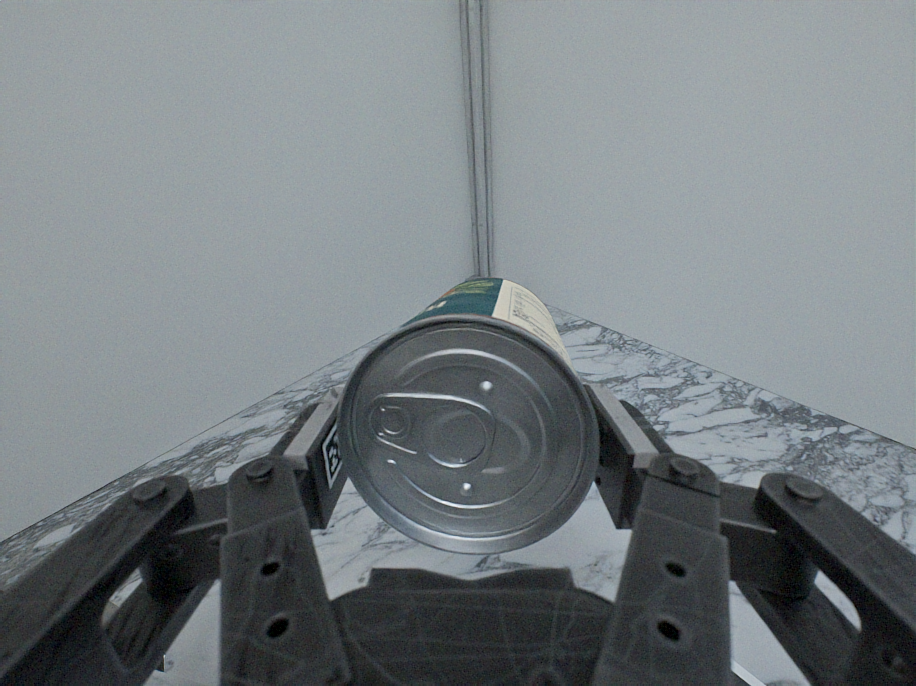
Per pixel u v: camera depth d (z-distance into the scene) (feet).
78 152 1.143
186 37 1.207
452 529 0.354
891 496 1.261
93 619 0.183
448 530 0.356
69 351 1.307
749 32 1.215
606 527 1.255
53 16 1.017
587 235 1.965
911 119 1.064
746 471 1.375
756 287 1.524
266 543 0.183
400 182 1.945
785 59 1.186
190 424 1.688
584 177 1.834
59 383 1.322
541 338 0.305
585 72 1.619
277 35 1.365
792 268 1.413
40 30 1.011
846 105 1.139
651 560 0.170
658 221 1.681
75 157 1.143
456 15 1.803
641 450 0.276
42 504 1.424
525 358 0.301
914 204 1.131
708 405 1.635
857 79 1.101
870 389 1.408
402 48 1.689
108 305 1.332
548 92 1.772
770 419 1.550
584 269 2.072
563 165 1.884
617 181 1.730
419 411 0.326
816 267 1.361
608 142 1.681
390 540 1.277
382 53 1.639
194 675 1.024
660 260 1.752
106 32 1.091
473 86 1.937
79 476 1.471
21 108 1.039
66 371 1.323
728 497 0.248
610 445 0.308
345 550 1.262
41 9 0.999
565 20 1.583
